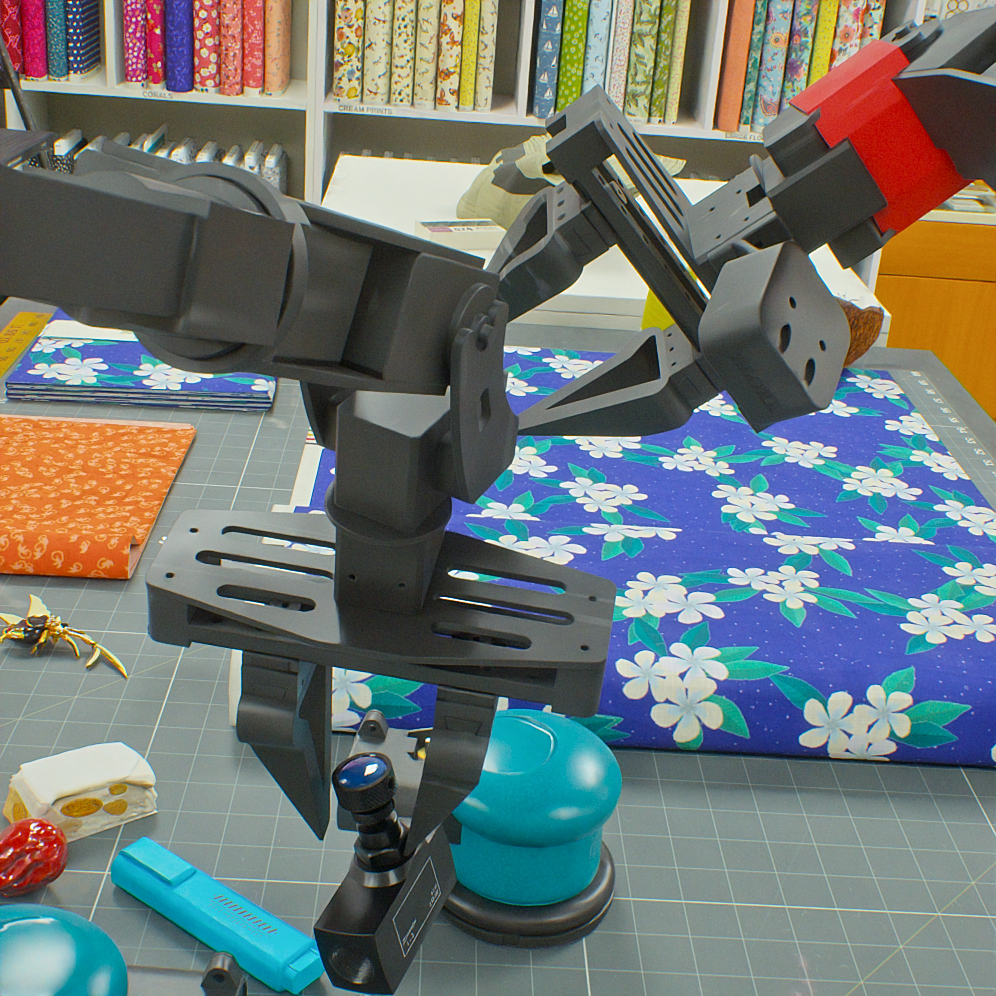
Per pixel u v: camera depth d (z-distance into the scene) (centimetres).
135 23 332.6
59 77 338.5
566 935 69.2
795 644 86.5
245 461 118.3
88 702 85.3
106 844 73.9
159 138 358.5
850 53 336.5
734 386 50.4
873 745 83.6
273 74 339.5
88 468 113.4
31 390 126.4
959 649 87.4
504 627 47.5
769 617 89.3
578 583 49.6
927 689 83.7
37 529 103.4
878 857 77.5
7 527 103.2
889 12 354.1
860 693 83.3
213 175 32.9
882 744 83.6
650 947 69.9
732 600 90.8
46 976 53.8
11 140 313.4
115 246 26.7
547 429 63.1
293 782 52.1
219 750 81.9
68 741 81.7
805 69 338.4
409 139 372.4
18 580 97.8
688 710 82.7
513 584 90.7
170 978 56.5
